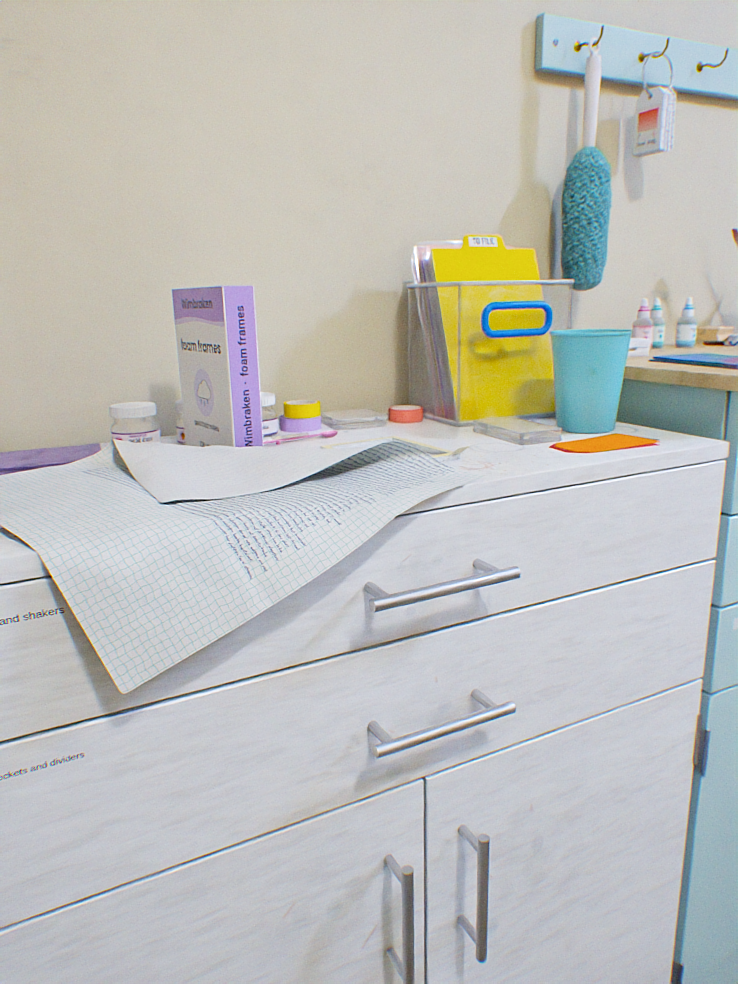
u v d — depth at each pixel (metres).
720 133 1.072
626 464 0.628
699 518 0.689
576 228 0.918
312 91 0.790
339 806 0.569
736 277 1.155
